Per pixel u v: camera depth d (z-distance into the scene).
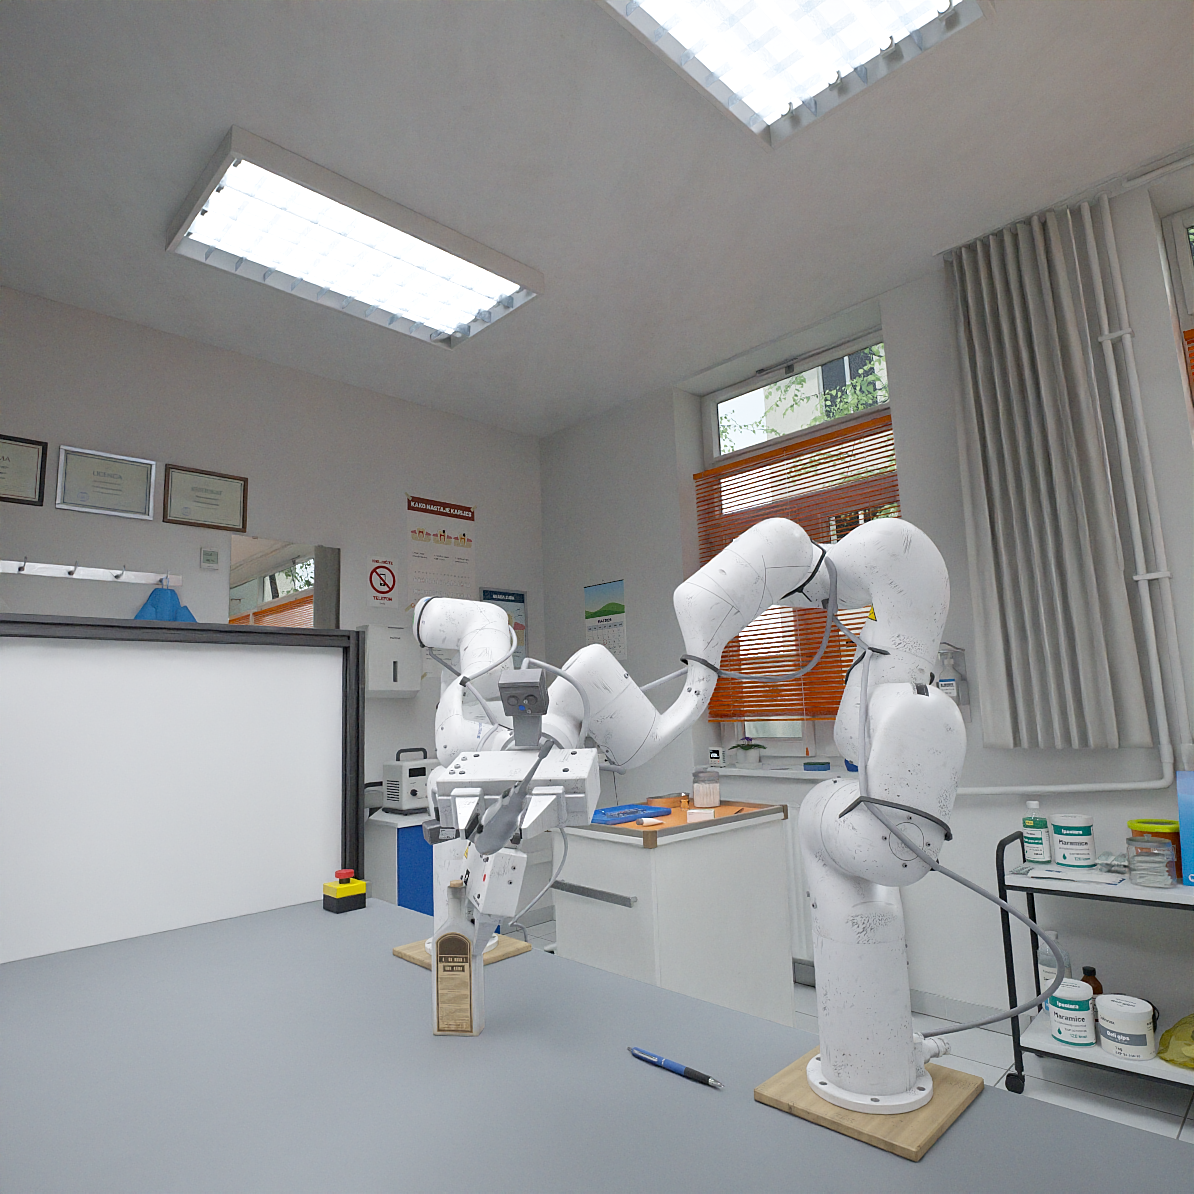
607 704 0.802
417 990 1.125
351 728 1.776
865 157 2.271
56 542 2.767
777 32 1.747
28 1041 0.970
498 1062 0.882
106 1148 0.718
